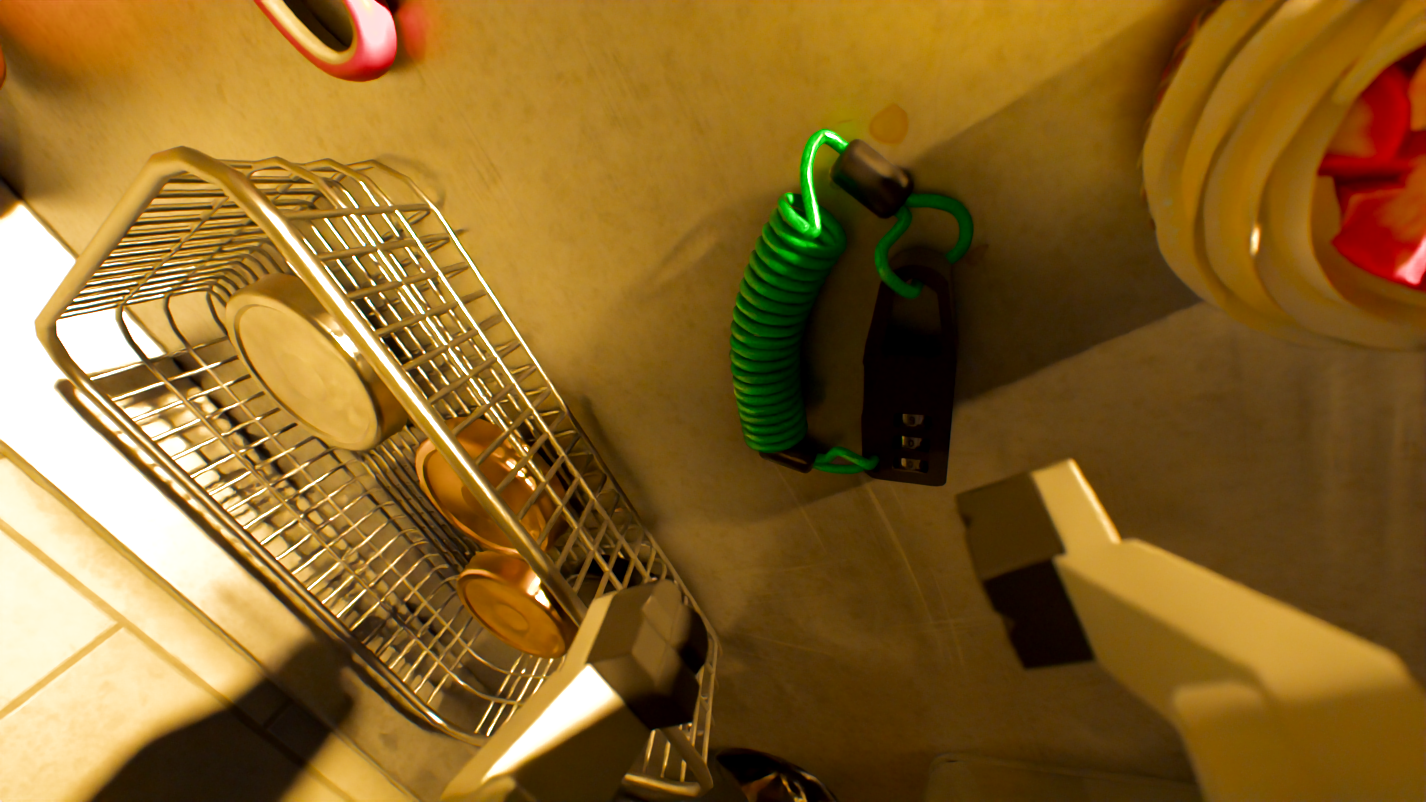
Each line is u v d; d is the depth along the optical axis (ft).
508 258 0.632
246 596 1.117
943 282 0.424
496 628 1.077
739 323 0.495
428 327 0.563
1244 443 0.450
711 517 0.752
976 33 0.371
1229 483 0.472
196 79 0.658
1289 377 0.413
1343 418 0.415
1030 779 0.812
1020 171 0.405
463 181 0.595
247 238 0.725
